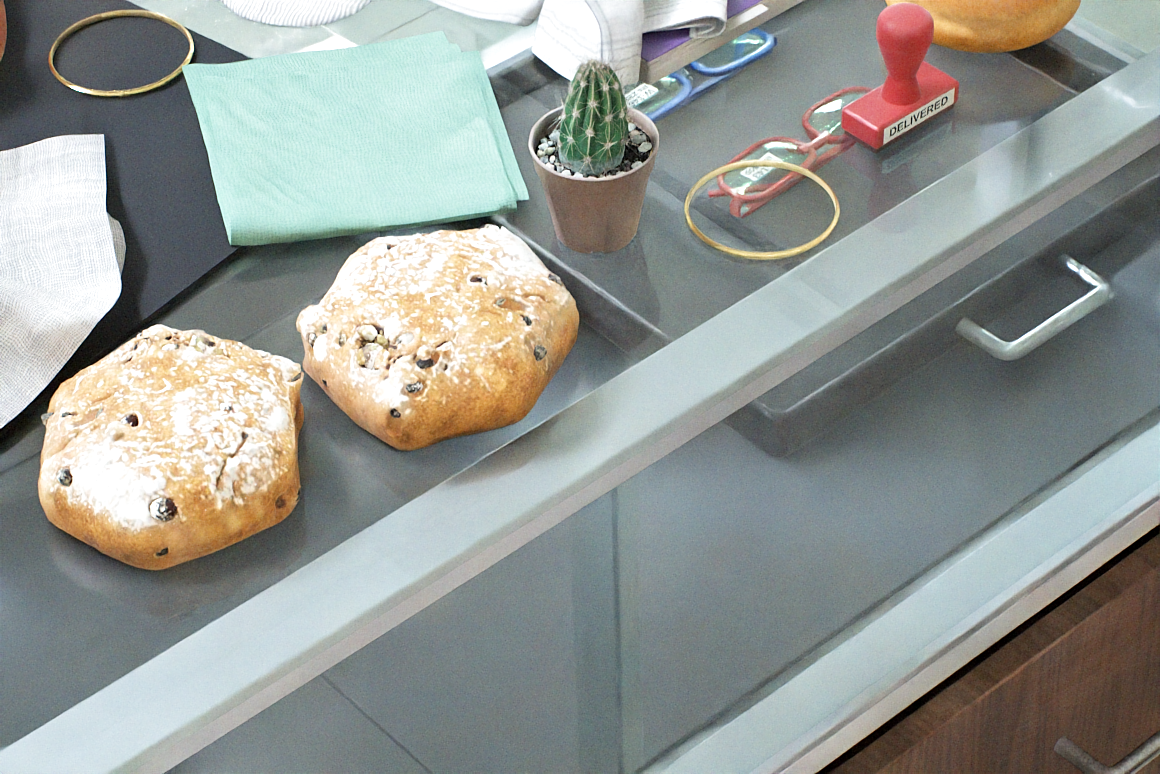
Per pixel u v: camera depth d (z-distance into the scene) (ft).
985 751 4.881
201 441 3.629
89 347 3.930
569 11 4.394
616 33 4.294
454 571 3.690
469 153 4.226
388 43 4.448
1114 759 5.264
